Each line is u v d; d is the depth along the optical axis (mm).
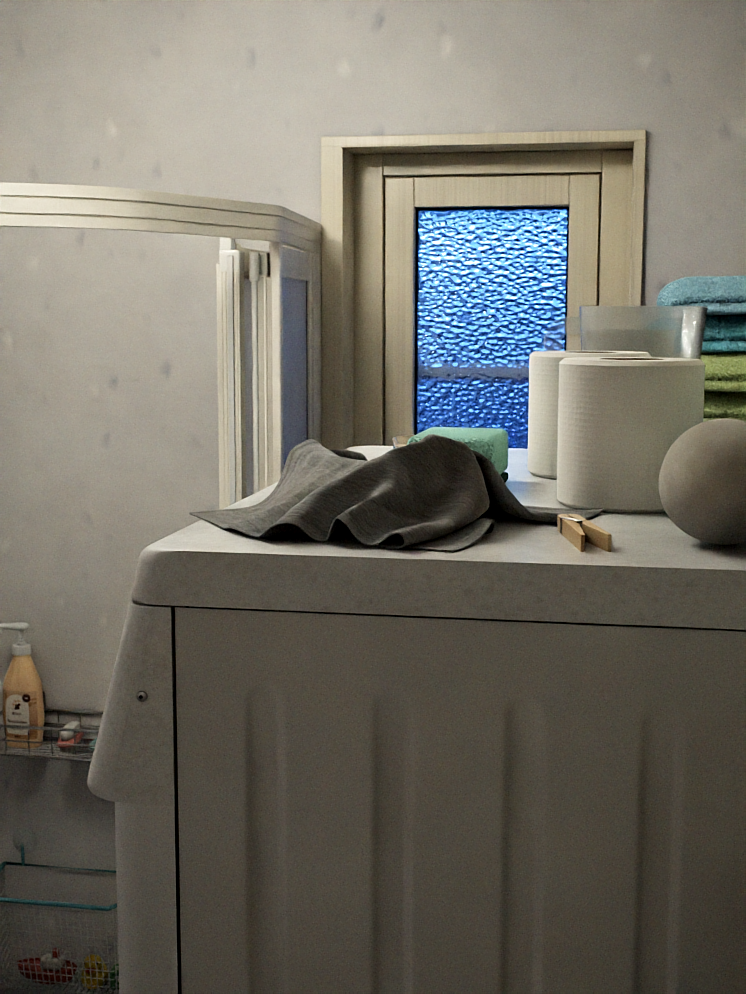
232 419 1943
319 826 712
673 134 2185
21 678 2431
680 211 2198
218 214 1813
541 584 673
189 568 705
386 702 698
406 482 760
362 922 715
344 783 706
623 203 2300
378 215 2378
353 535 756
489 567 676
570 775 684
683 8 2157
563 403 870
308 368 2226
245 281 2007
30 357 2434
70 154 2372
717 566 664
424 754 696
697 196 2191
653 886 686
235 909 727
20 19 2356
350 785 706
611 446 840
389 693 696
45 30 2351
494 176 2343
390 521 741
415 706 694
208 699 714
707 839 675
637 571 663
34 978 2497
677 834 679
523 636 679
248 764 716
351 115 2274
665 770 677
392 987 719
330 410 2335
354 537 749
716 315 1856
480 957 705
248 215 1866
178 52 2314
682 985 687
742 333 1823
